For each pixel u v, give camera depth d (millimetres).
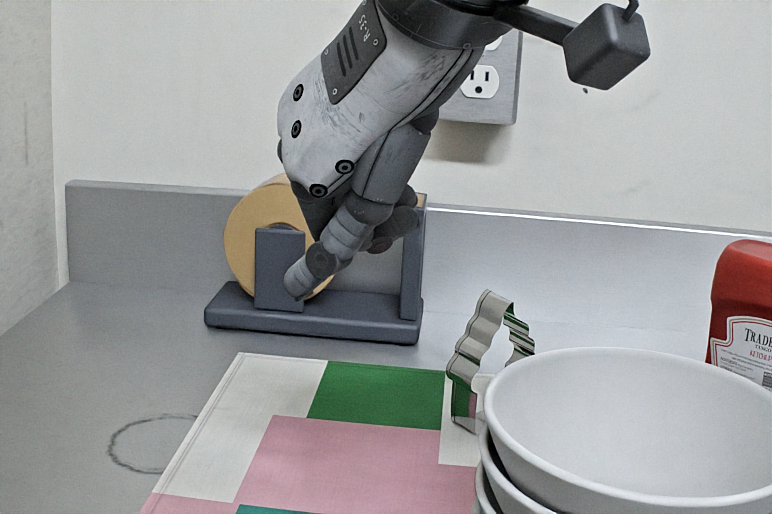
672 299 817
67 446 563
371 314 773
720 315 493
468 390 606
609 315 828
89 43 820
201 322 787
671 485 420
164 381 668
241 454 570
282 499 523
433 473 562
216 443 582
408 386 683
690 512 316
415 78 349
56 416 601
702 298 814
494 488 374
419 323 766
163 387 658
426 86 353
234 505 513
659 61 777
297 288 420
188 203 834
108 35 816
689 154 799
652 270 811
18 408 607
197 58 816
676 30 767
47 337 732
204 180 851
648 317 825
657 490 421
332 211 414
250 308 771
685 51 771
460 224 816
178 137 841
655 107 790
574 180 817
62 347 715
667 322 825
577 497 331
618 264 813
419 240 740
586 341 792
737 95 778
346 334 760
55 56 827
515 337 637
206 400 643
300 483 541
